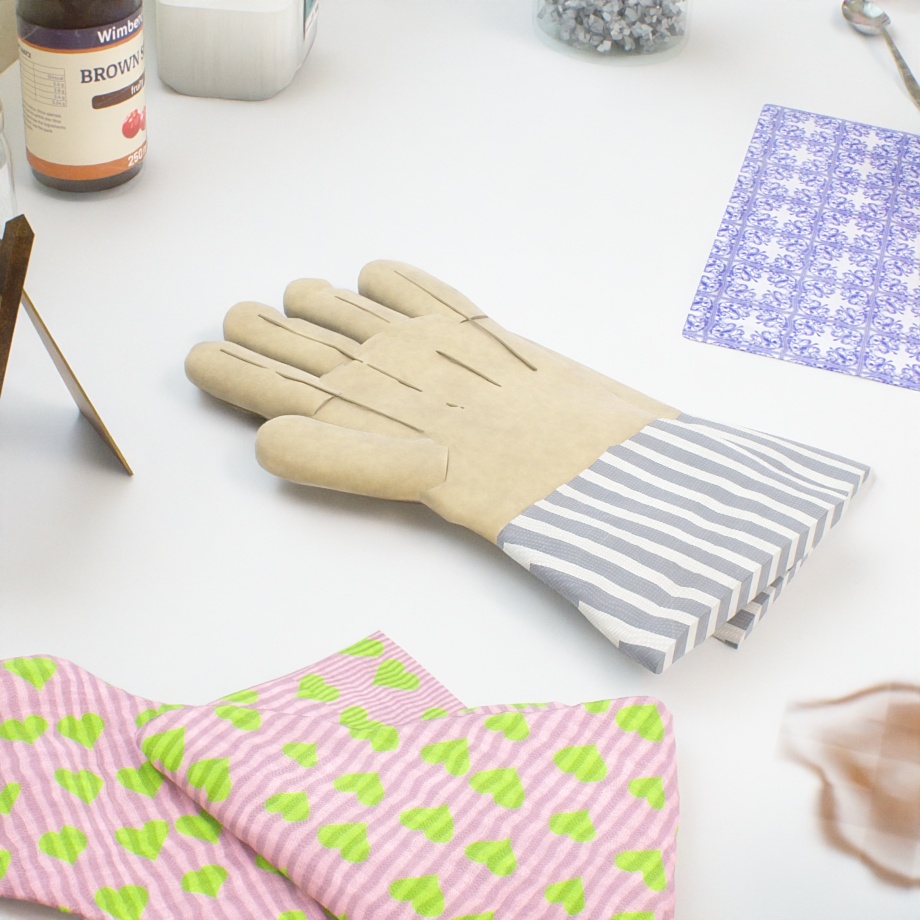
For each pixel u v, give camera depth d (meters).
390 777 0.543
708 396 0.736
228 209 0.837
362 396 0.684
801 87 0.975
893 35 1.043
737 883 0.536
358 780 0.541
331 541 0.654
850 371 0.754
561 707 0.587
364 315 0.724
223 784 0.534
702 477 0.655
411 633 0.618
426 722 0.561
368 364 0.699
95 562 0.638
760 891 0.534
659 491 0.649
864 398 0.741
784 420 0.726
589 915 0.505
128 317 0.762
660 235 0.837
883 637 0.626
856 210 0.866
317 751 0.551
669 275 0.809
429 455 0.656
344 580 0.638
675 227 0.844
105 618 0.616
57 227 0.819
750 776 0.572
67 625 0.612
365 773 0.544
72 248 0.805
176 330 0.756
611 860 0.520
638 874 0.517
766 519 0.635
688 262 0.819
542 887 0.512
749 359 0.759
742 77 0.980
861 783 0.569
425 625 0.621
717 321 0.780
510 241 0.825
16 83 0.936
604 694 0.599
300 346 0.711
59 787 0.536
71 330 0.753
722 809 0.560
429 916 0.500
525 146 0.900
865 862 0.543
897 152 0.918
